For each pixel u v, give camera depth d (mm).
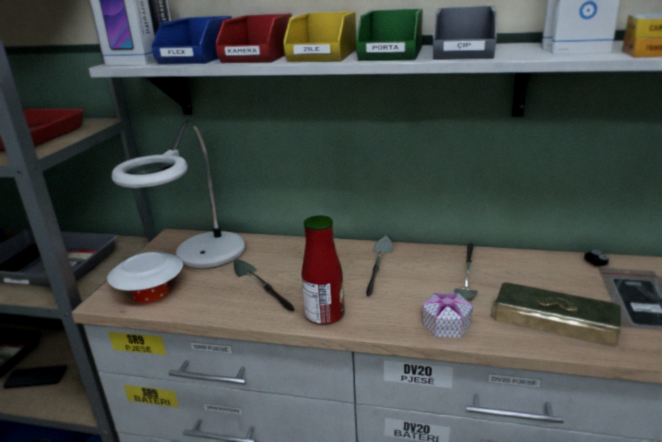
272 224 1387
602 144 1123
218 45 1005
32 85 1361
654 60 839
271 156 1302
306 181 1311
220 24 1083
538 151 1158
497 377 973
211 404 1173
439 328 972
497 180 1206
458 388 1006
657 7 995
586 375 908
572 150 1141
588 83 1077
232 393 1145
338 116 1221
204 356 1115
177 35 1116
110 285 1206
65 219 1532
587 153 1137
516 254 1239
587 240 1221
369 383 1048
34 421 1384
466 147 1188
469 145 1185
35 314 1204
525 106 1123
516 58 909
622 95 1073
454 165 1212
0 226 1599
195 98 1279
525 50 982
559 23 904
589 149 1133
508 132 1154
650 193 1145
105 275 1308
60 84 1342
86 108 1356
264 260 1274
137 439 1286
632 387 922
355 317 1048
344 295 1121
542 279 1138
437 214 1274
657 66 842
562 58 886
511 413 952
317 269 981
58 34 1284
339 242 1338
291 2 1134
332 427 1124
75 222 1529
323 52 961
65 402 1423
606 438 982
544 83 1095
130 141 1349
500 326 1000
